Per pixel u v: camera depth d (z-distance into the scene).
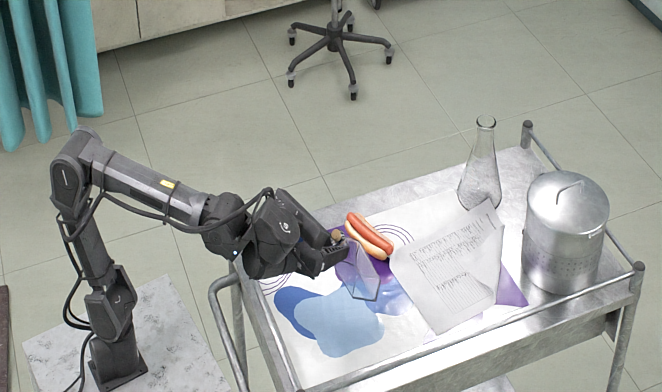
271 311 1.872
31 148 3.691
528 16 4.316
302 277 1.934
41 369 1.843
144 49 4.159
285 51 4.137
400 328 1.838
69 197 1.591
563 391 2.865
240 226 1.569
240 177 3.561
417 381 1.757
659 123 3.765
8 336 3.028
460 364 1.782
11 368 2.942
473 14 4.331
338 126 3.769
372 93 3.919
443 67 4.043
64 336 1.901
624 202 3.446
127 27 3.930
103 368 1.794
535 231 1.858
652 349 2.973
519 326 1.839
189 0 3.981
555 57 4.088
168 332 1.907
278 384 1.885
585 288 1.842
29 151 3.678
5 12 3.127
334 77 4.000
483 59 4.082
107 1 3.839
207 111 3.844
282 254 1.534
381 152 3.655
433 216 2.055
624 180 3.530
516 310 1.868
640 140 3.692
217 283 1.986
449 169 2.164
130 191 1.565
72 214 1.629
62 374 1.835
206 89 3.949
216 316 1.925
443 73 4.013
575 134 3.721
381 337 1.823
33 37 3.038
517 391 2.867
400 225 2.037
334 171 3.581
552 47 4.141
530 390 2.869
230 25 4.285
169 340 1.893
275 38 4.208
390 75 4.006
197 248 3.303
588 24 4.267
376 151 3.660
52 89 3.329
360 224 1.982
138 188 1.557
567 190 1.879
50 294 3.157
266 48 4.154
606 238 3.319
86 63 3.169
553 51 4.120
